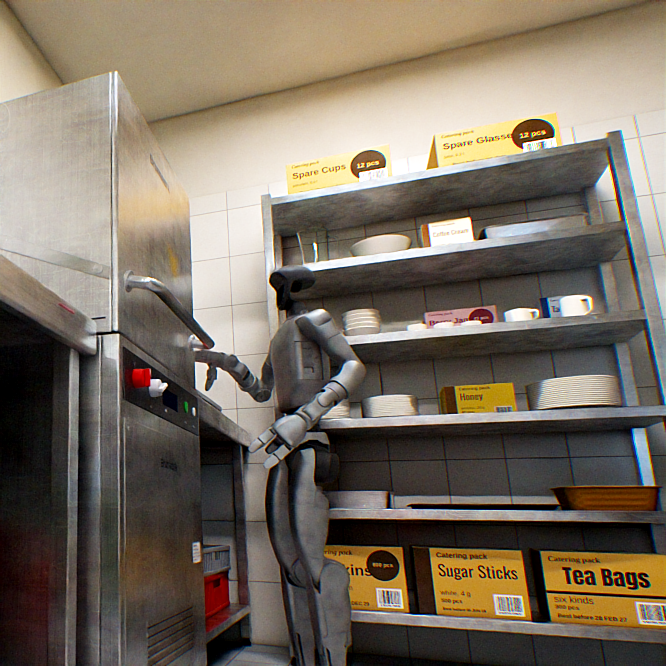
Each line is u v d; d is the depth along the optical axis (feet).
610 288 7.972
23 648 4.015
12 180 4.918
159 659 4.348
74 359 4.110
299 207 8.986
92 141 4.695
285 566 6.497
